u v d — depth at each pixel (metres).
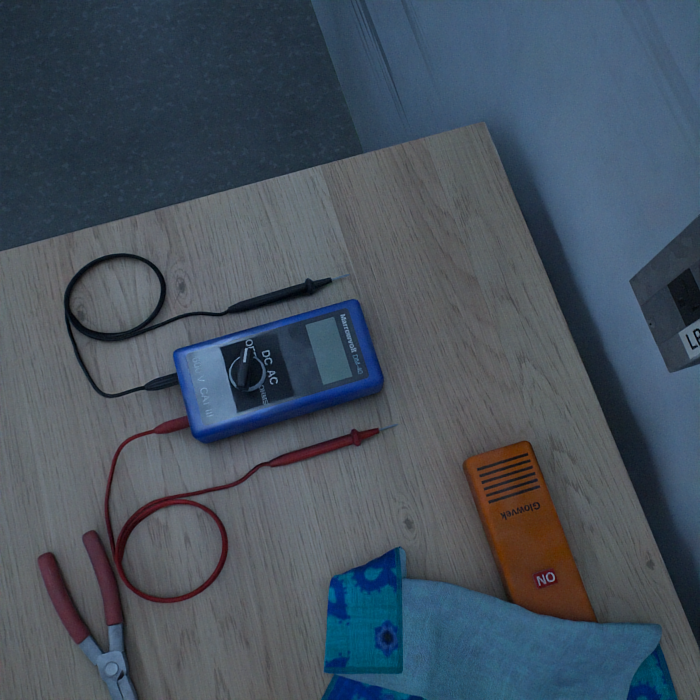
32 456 0.616
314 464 0.613
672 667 0.567
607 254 0.620
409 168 0.692
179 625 0.577
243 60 1.738
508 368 0.636
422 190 0.685
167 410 0.627
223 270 0.663
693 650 0.571
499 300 0.654
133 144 1.675
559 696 0.558
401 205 0.681
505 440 0.618
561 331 0.645
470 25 0.781
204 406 0.585
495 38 0.724
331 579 0.578
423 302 0.653
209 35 1.758
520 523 0.571
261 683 0.565
